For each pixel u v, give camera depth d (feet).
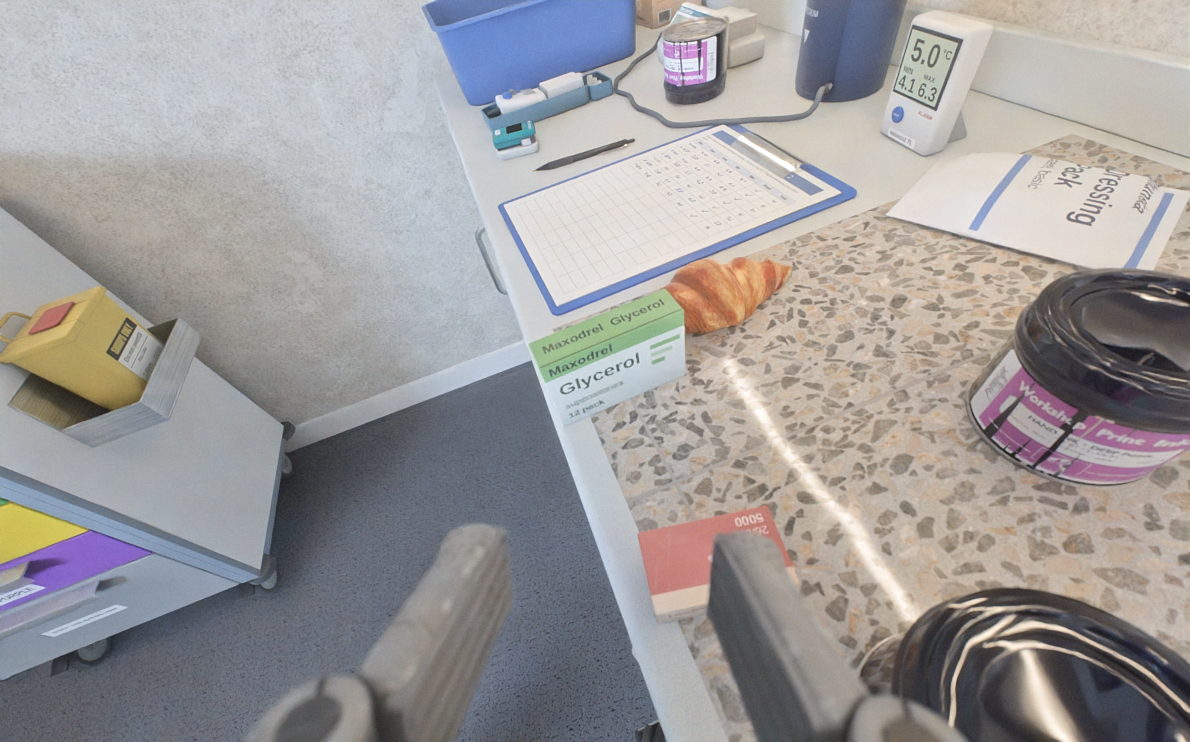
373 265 3.994
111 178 2.996
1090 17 1.370
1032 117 1.510
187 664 3.801
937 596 0.708
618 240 1.457
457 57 2.356
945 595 0.707
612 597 3.544
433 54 3.100
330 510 4.525
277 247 3.631
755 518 0.755
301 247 3.691
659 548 0.752
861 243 1.260
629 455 0.964
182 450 3.397
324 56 2.922
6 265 2.697
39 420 2.549
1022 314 0.765
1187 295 0.692
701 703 0.678
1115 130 1.362
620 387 1.017
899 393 0.944
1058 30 1.449
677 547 0.748
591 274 1.369
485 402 5.074
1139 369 0.629
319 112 3.115
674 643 0.733
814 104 1.725
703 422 0.984
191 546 3.172
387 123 3.290
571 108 2.274
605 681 3.200
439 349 4.884
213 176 3.170
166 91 2.794
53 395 2.665
